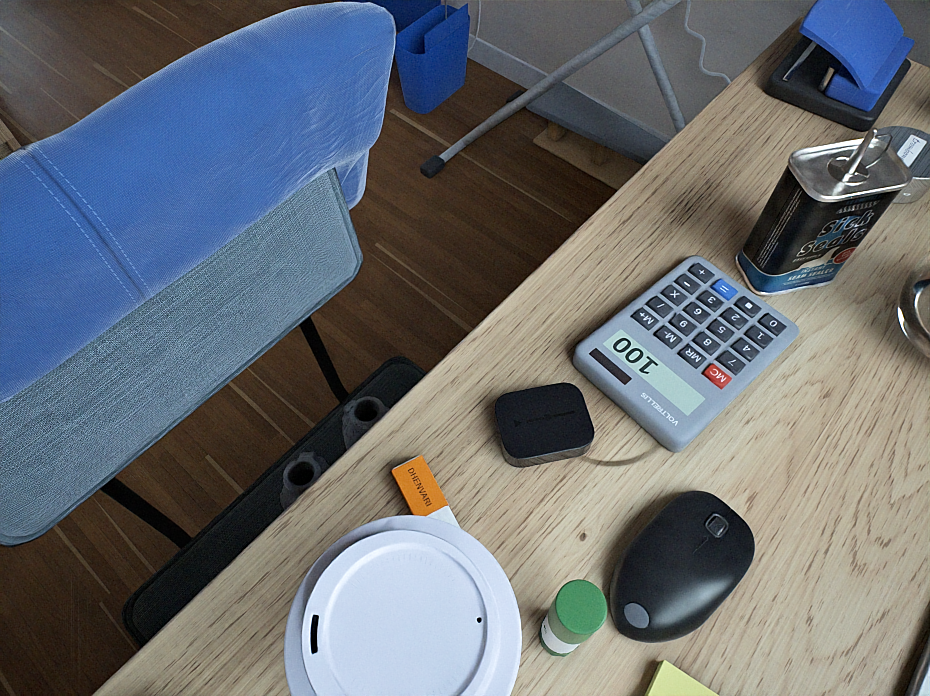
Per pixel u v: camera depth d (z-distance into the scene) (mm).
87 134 393
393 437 440
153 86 413
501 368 468
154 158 410
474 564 266
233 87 433
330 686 228
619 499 416
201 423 1259
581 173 1614
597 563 395
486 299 1411
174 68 423
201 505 1172
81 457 497
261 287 546
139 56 1888
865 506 412
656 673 357
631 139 1503
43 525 517
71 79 1833
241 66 437
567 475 425
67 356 439
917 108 616
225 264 503
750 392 456
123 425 512
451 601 249
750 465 427
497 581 262
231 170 456
